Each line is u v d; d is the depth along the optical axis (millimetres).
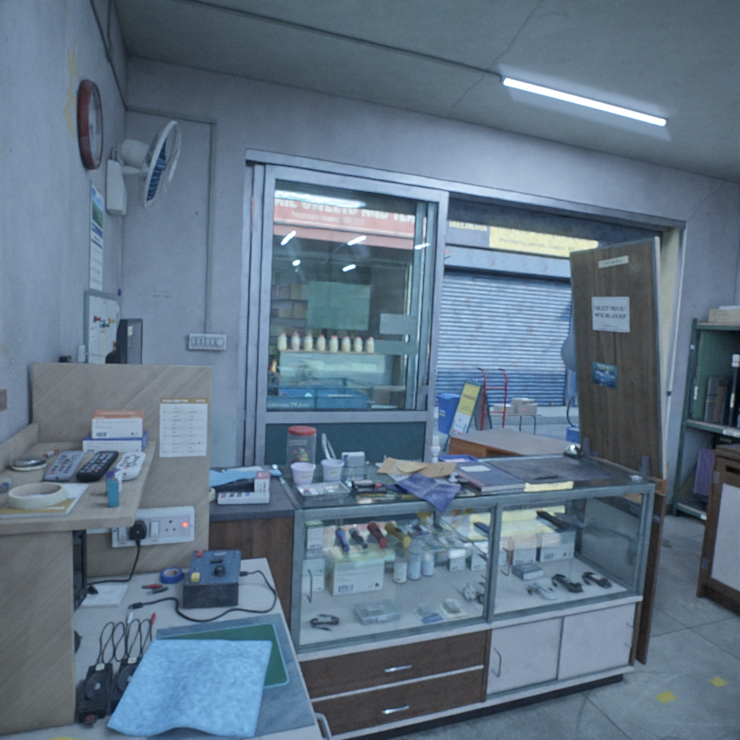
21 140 1126
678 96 2807
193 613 1176
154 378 1315
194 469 1370
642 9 2076
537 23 2227
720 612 2765
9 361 1098
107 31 2086
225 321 2976
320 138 3053
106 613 1152
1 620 779
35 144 1226
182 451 1355
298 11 2236
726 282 4296
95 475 967
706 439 4397
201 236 2887
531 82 2765
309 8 2210
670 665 2289
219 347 2942
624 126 3263
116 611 1163
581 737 1849
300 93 2988
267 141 2954
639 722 1932
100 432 1176
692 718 1958
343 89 2979
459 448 3508
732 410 3895
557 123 3288
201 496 1383
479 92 2923
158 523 1316
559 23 2216
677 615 2722
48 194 1353
